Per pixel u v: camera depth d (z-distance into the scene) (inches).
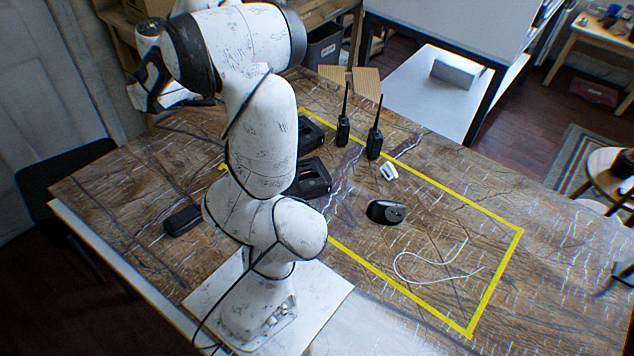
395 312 39.69
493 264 44.19
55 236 59.20
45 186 60.28
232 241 43.94
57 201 46.12
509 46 67.57
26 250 74.51
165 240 43.46
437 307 40.34
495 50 69.40
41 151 71.57
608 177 68.39
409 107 96.63
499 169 54.40
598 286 43.21
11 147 66.79
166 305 38.74
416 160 54.50
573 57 130.63
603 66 126.78
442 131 91.38
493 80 73.46
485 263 44.21
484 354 37.50
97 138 79.01
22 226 75.80
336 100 62.37
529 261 44.77
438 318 39.57
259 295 34.78
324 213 47.37
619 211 90.67
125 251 42.24
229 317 35.47
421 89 102.06
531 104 116.82
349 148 55.22
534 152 102.63
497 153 101.44
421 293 41.26
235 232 28.58
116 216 45.13
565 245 46.58
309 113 59.76
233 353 36.06
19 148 67.93
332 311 38.98
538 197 51.40
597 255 45.93
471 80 100.58
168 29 20.26
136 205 46.34
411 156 54.97
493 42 68.81
